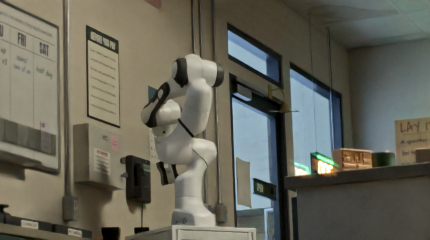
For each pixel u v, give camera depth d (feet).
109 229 17.489
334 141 29.235
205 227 15.588
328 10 28.329
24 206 16.531
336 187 11.600
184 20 22.235
